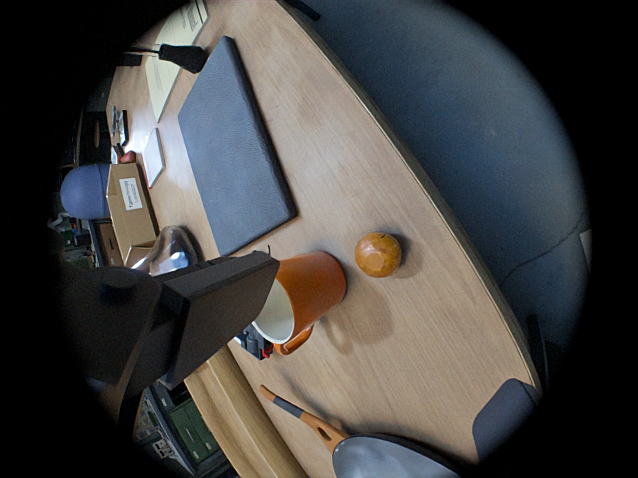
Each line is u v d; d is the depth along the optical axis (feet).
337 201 0.870
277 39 0.891
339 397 1.067
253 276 0.188
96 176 5.330
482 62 2.338
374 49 3.070
